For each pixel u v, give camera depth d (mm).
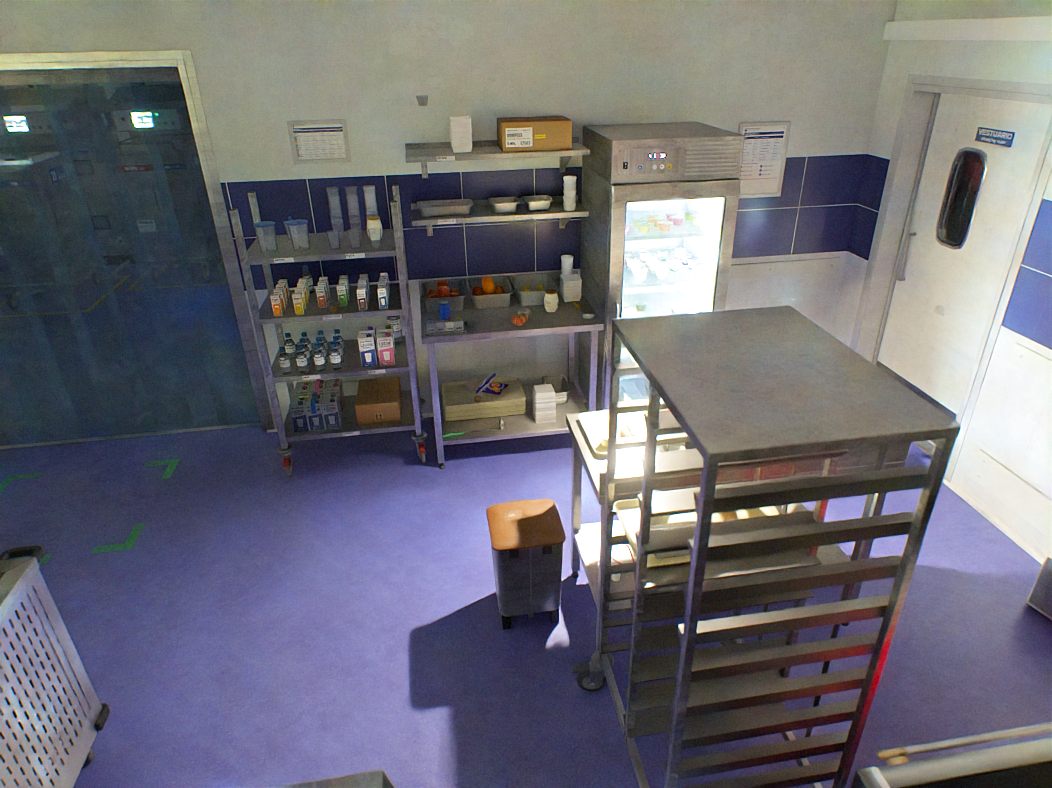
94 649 2973
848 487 1512
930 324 4239
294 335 4354
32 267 6604
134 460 4311
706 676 1726
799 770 2026
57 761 2185
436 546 3541
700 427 1459
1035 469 3382
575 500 3099
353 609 3159
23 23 3396
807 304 4882
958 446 3866
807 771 2023
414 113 3881
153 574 3386
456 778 2432
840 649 1766
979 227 3799
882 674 2798
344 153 3913
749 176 4375
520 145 3781
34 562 2151
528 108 3971
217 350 5823
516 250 4344
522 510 2986
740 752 1937
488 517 2966
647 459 1801
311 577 3351
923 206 4210
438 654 2922
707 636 1658
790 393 1590
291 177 3926
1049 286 3217
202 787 2416
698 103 4119
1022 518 3485
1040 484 3361
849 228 4665
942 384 4183
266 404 4529
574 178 3939
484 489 3981
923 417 1483
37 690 2115
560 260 4423
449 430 4199
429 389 4687
